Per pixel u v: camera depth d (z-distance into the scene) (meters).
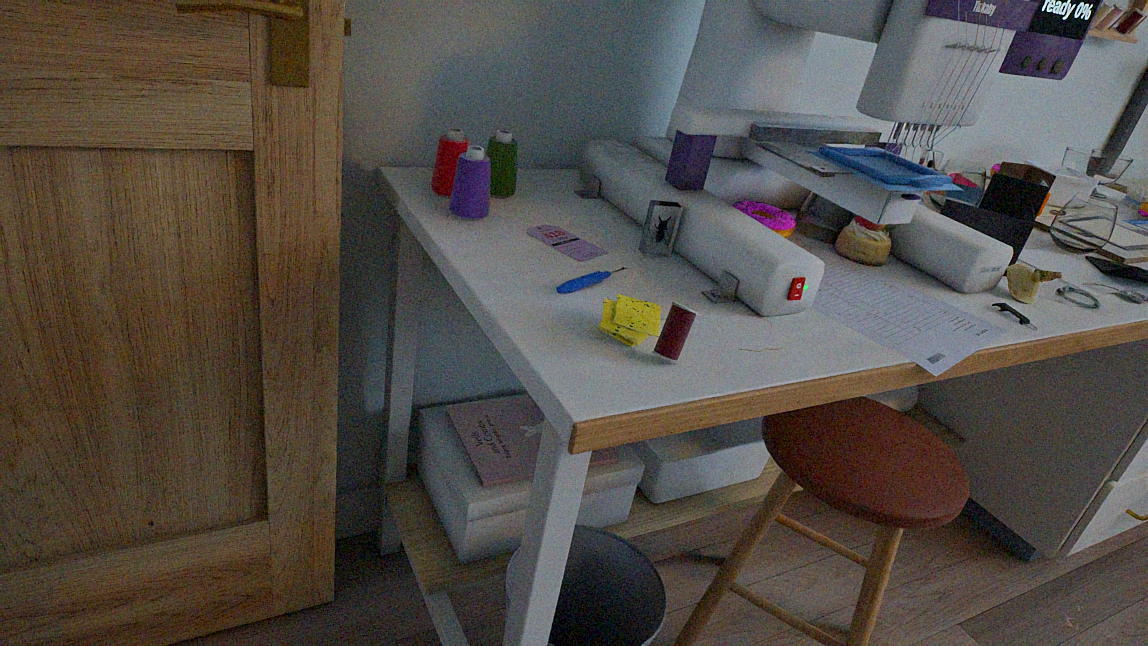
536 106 1.205
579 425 0.628
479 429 1.303
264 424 1.085
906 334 0.905
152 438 1.023
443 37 1.080
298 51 0.845
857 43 1.458
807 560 1.641
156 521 1.093
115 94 0.789
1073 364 1.607
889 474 1.123
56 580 1.050
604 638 1.266
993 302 1.056
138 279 0.908
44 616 1.071
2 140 0.763
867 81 0.914
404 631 1.310
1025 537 1.736
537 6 1.122
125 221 0.869
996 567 1.727
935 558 1.719
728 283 0.902
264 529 1.176
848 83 1.501
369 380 1.324
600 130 1.284
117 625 1.138
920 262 1.105
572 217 1.068
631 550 1.193
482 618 1.362
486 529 1.206
